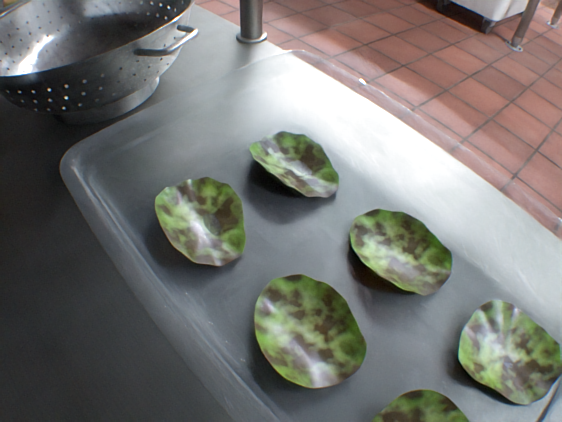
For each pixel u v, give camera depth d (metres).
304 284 0.358
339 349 0.324
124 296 0.352
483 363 0.314
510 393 0.293
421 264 0.382
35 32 0.518
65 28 0.557
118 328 0.331
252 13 0.601
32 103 0.397
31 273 0.358
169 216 0.388
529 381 0.301
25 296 0.341
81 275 0.362
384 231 0.404
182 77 0.574
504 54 1.227
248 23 0.618
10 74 0.479
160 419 0.283
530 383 0.299
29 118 0.512
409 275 0.372
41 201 0.416
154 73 0.455
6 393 0.278
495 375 0.307
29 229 0.391
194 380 0.307
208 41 0.649
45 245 0.380
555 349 0.309
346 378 0.305
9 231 0.388
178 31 0.443
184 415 0.287
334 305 0.344
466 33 1.302
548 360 0.308
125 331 0.330
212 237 0.394
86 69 0.368
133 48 0.386
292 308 0.349
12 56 0.487
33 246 0.378
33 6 0.496
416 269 0.378
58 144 0.477
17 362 0.298
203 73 0.582
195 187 0.425
